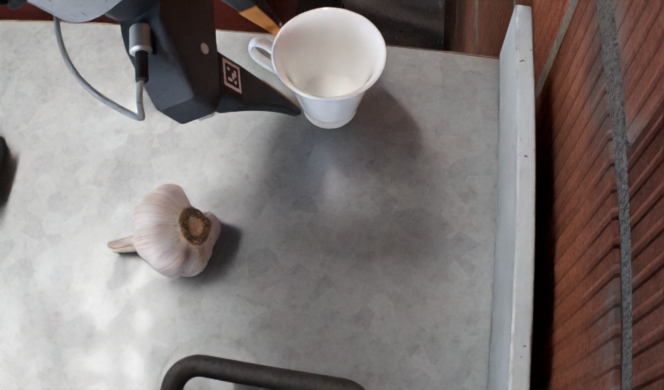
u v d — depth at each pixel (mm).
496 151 483
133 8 319
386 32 1596
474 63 512
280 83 506
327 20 456
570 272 407
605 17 376
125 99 502
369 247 456
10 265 452
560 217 445
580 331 373
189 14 341
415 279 448
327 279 448
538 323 468
